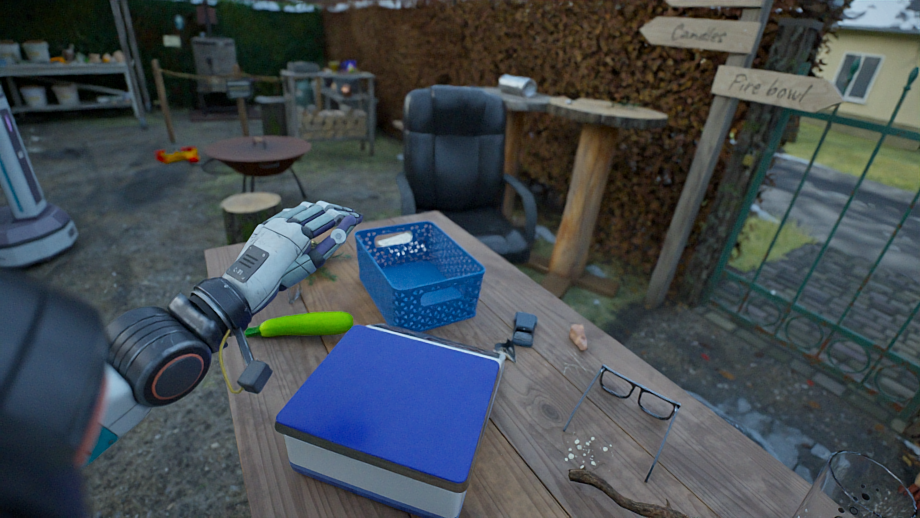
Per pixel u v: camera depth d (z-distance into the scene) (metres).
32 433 0.086
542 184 3.749
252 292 0.400
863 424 1.651
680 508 0.521
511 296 0.941
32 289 0.122
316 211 0.458
